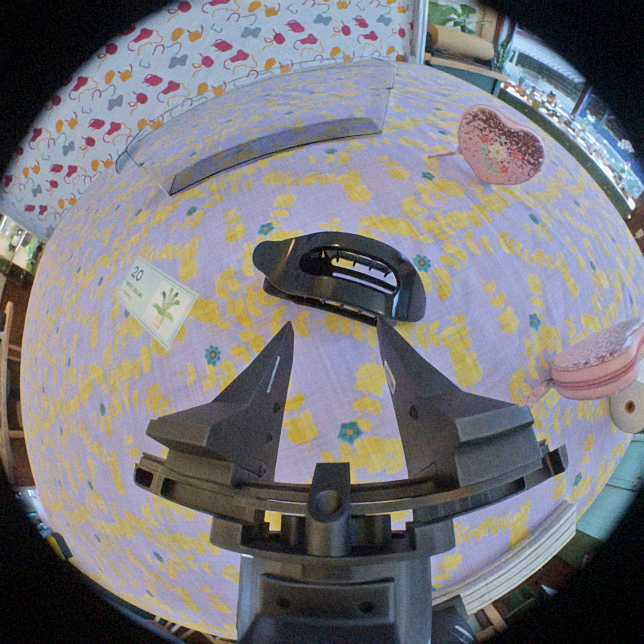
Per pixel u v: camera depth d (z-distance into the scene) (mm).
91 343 203
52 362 210
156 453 156
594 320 141
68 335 218
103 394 179
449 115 268
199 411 61
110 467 151
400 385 86
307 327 176
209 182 252
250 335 179
